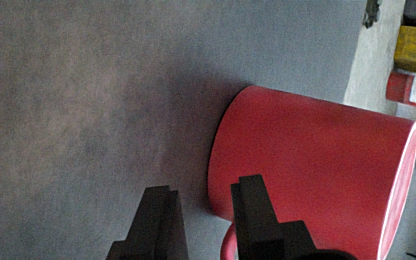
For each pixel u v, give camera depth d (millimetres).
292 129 269
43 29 163
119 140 213
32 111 168
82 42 181
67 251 198
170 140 247
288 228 104
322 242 268
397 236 5609
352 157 251
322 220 258
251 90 299
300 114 275
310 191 258
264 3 302
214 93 274
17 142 165
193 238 291
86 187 201
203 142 275
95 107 195
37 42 163
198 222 291
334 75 461
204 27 250
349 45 485
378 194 242
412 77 5393
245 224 91
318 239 268
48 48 167
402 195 302
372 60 4576
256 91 298
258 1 295
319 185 255
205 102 268
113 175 214
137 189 232
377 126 259
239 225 91
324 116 271
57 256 194
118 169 216
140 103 220
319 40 404
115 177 216
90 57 186
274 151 268
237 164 276
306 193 259
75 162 192
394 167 242
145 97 222
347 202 249
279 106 282
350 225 251
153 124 232
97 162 203
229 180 280
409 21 5648
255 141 274
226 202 287
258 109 283
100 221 213
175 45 232
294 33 354
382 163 245
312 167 258
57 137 181
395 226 301
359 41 4017
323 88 440
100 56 191
